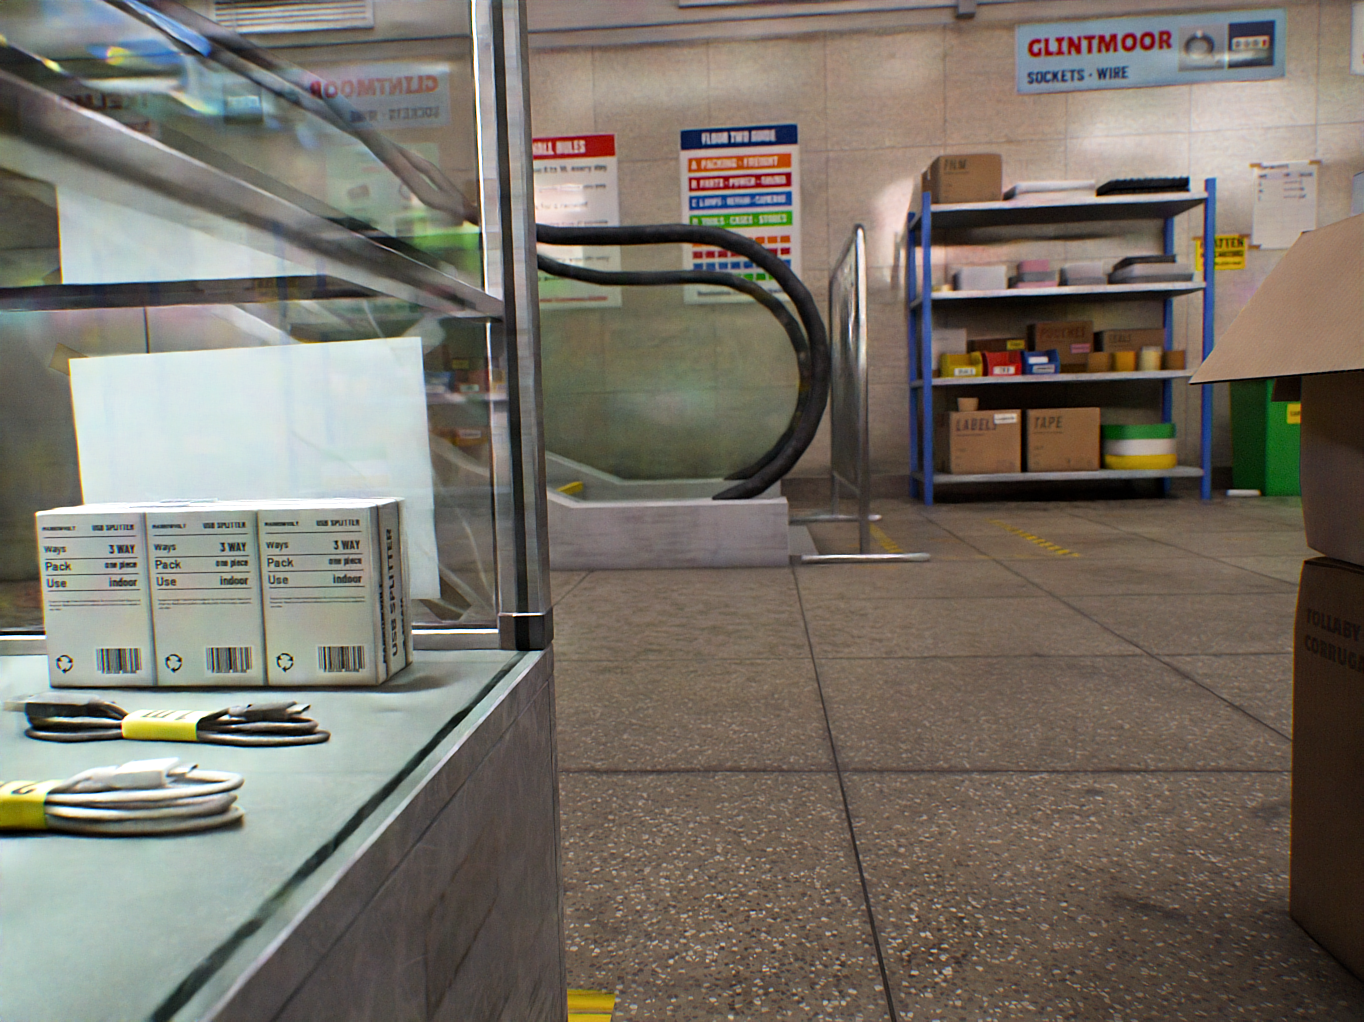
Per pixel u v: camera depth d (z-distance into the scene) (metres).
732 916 0.914
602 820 1.142
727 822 1.126
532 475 0.560
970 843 1.053
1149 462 4.805
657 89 5.289
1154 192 4.720
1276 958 0.821
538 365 0.569
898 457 5.349
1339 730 0.799
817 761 1.315
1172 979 0.795
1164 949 0.838
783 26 5.212
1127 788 1.192
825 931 0.883
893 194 5.238
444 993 0.381
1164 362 4.778
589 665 1.869
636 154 5.325
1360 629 0.768
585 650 1.993
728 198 5.300
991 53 5.143
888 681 1.696
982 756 1.316
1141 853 1.018
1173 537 3.419
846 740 1.396
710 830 1.105
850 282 3.259
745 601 2.470
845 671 1.770
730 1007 0.774
